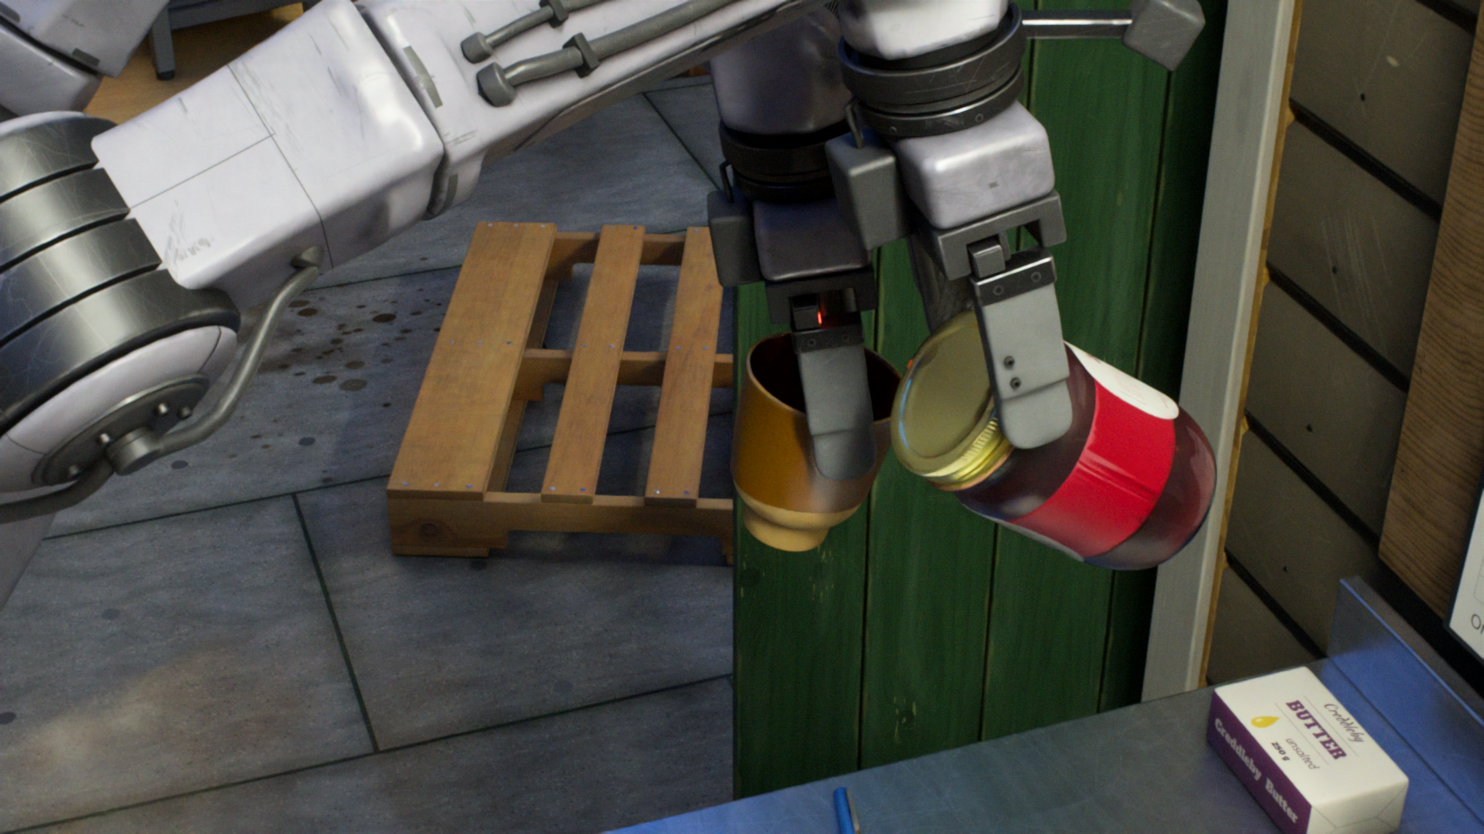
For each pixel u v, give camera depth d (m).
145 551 3.002
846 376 0.975
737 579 1.755
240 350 3.472
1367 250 1.347
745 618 1.776
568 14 0.669
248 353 0.634
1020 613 1.844
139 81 4.387
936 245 0.806
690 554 3.001
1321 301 1.406
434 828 2.533
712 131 4.188
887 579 1.791
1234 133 1.452
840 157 0.823
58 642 2.828
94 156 0.612
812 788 1.257
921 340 1.677
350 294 3.631
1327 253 1.390
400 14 0.640
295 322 3.550
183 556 2.992
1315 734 1.237
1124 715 1.313
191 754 2.641
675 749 2.654
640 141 4.148
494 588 2.933
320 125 0.625
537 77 0.653
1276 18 1.378
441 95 0.638
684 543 3.024
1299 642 1.518
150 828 2.530
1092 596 1.854
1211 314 1.524
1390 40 1.286
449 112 0.640
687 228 3.597
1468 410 1.217
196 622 2.866
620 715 2.708
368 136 0.626
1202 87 1.620
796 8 0.735
